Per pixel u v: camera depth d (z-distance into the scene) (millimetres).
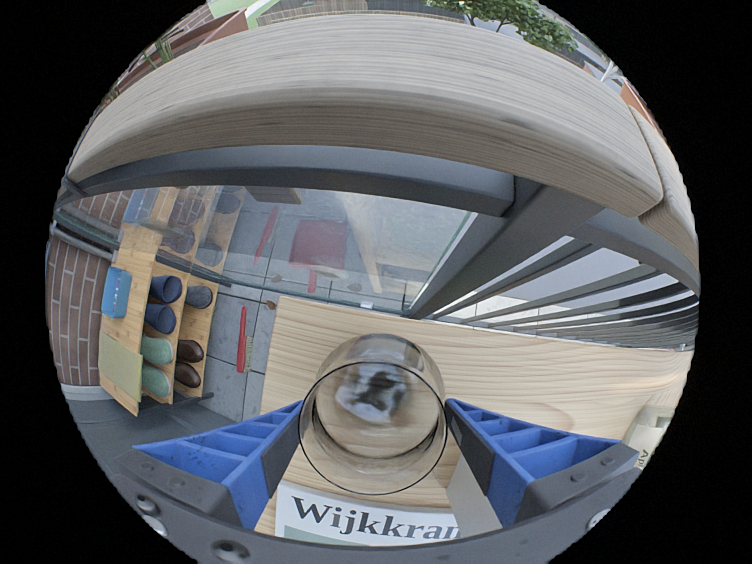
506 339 210
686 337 410
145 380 726
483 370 207
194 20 515
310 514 179
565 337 917
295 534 174
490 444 71
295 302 226
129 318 638
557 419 192
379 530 173
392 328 218
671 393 169
